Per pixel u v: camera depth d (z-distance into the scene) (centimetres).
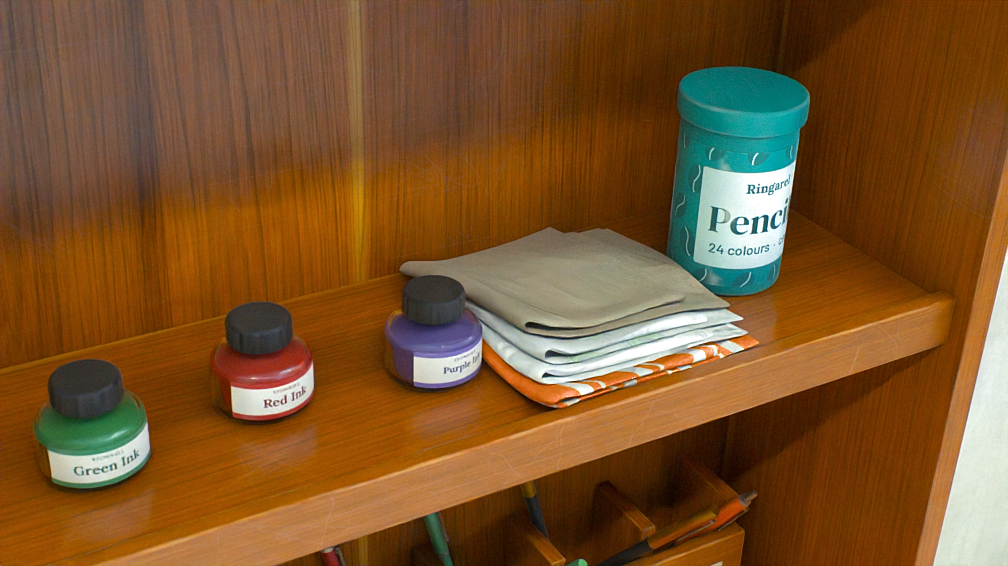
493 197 90.3
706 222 85.7
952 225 86.1
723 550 106.9
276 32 77.6
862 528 99.9
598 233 93.8
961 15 81.9
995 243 84.4
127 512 67.5
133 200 77.6
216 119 78.0
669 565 104.3
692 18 92.2
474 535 103.2
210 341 81.2
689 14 91.9
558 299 83.3
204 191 79.6
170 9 73.9
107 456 67.6
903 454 94.4
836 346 83.1
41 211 75.2
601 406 75.3
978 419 135.7
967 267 85.8
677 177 86.9
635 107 93.0
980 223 84.1
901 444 94.4
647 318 81.6
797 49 94.9
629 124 93.4
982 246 84.3
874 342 84.8
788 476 106.1
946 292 87.6
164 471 70.4
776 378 81.5
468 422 75.0
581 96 90.3
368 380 78.2
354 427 74.2
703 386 78.6
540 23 86.2
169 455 71.6
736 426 110.6
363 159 84.1
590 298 83.6
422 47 82.7
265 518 66.7
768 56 97.1
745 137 82.4
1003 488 143.7
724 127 82.1
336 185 83.9
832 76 92.5
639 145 94.7
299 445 72.7
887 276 90.8
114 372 68.5
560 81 89.0
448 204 88.7
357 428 74.2
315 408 75.6
